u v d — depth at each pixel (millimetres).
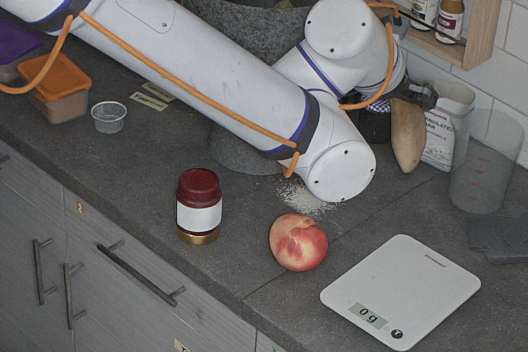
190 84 1395
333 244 1900
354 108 1591
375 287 1802
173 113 2158
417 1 1973
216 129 2042
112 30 1311
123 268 2045
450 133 1970
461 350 1733
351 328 1767
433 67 2098
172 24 1341
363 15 1562
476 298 1810
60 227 2250
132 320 2211
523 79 1946
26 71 2135
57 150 2083
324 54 1588
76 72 2130
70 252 2269
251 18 1747
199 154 2069
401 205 1968
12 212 2381
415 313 1762
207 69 1387
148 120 2143
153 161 2056
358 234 1916
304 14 1742
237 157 2018
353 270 1830
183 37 1354
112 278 2190
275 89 1454
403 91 1790
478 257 1876
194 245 1901
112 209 1981
